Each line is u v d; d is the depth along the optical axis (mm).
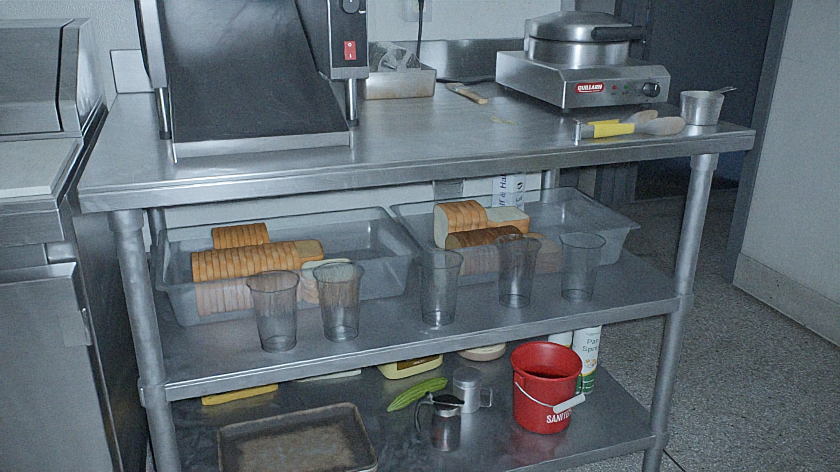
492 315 1378
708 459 1774
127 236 1034
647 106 1482
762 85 2485
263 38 1367
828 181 2283
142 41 1537
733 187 3831
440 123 1322
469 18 1833
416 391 1701
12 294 975
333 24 1191
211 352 1241
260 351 1245
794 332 2386
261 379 1202
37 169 1018
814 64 2282
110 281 1320
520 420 1620
